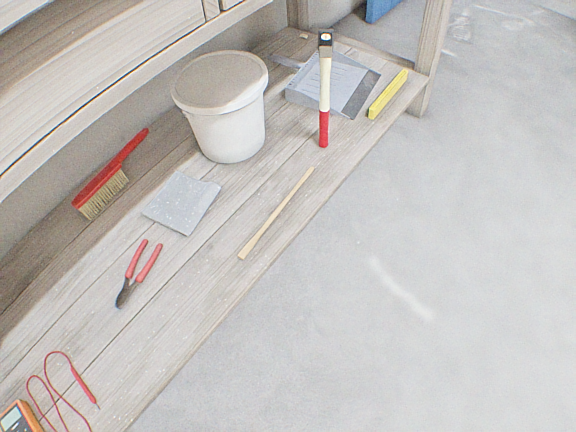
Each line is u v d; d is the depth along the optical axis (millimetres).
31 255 863
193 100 833
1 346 724
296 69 1221
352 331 912
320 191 931
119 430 632
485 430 751
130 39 312
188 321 759
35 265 846
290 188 941
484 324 897
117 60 312
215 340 914
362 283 983
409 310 934
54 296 797
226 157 973
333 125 1060
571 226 1039
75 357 715
